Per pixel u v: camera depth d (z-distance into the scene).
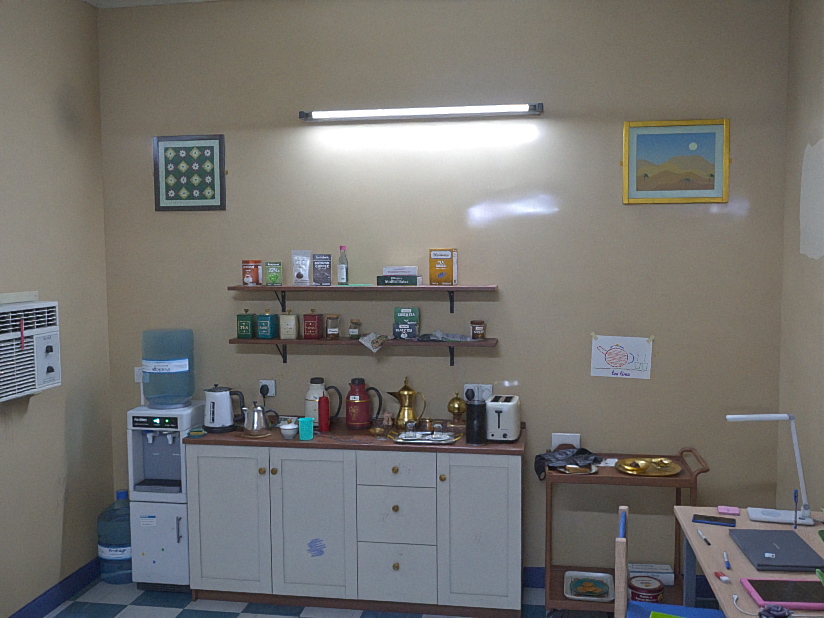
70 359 4.169
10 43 3.684
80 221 4.253
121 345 4.524
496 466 3.779
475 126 4.120
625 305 4.070
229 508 4.018
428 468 3.832
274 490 3.964
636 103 3.986
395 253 4.236
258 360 4.402
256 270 4.225
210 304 4.421
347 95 4.212
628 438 4.118
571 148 4.052
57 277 4.054
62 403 4.101
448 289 4.005
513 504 3.780
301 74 4.242
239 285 4.278
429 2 4.108
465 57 4.101
